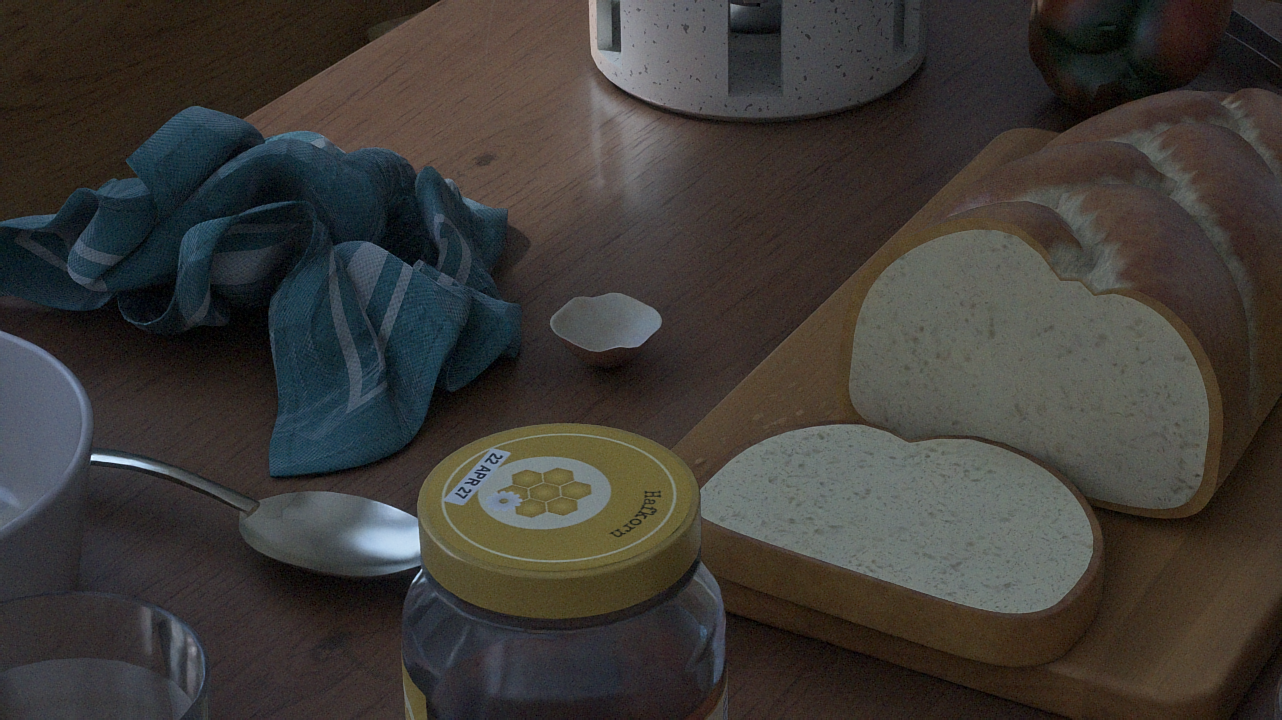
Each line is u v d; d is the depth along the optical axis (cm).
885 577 85.1
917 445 90.8
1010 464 89.9
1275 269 92.3
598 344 102.4
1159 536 89.4
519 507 76.4
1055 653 84.1
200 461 97.1
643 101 118.7
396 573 89.6
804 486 89.1
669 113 117.8
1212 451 87.6
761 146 115.2
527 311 104.9
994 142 111.2
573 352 100.6
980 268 88.8
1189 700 82.9
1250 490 91.4
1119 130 97.3
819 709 85.6
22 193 166.9
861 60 116.5
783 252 108.2
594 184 112.8
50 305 104.2
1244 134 98.7
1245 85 119.0
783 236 109.2
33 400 90.9
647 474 77.6
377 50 123.0
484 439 79.2
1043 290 88.1
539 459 78.3
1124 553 88.7
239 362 102.3
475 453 78.6
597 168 113.9
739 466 90.0
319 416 98.5
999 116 117.1
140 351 103.0
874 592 85.1
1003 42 122.7
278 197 105.0
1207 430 87.4
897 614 85.0
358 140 116.2
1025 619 83.3
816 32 115.0
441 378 99.2
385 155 104.3
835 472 89.7
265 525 92.7
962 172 109.3
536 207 111.4
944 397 91.3
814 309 104.7
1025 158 93.6
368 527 92.7
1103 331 87.7
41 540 83.8
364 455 96.6
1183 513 89.0
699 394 100.1
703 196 111.9
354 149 115.6
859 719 85.2
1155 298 86.5
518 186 112.8
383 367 98.9
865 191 112.0
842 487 89.0
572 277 106.9
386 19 190.9
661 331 103.6
